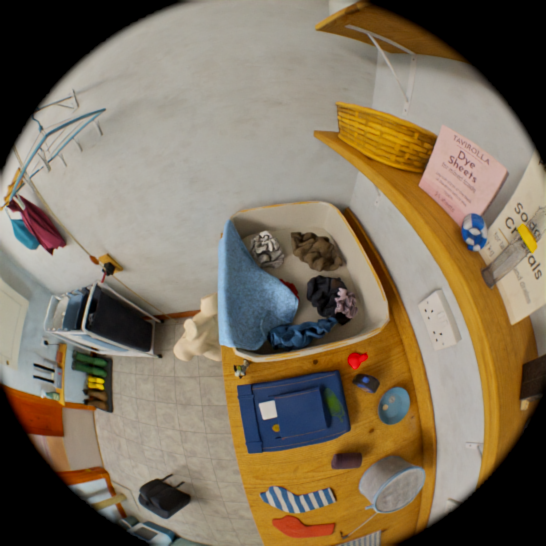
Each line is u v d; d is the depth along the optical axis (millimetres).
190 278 1032
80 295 792
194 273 997
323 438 321
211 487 658
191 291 1166
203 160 471
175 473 693
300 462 306
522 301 55
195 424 997
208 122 363
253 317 487
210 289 1184
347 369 449
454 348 262
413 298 433
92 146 252
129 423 901
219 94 292
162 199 552
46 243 336
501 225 82
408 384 391
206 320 915
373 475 238
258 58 207
